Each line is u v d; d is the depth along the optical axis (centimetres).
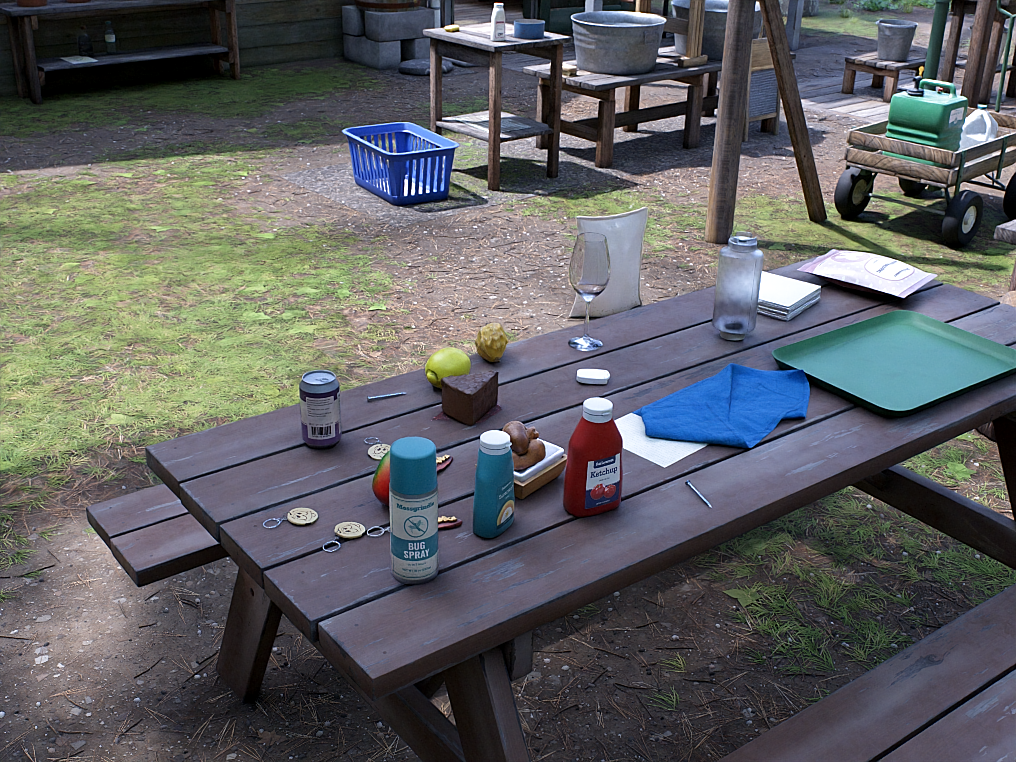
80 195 579.1
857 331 248.2
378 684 147.8
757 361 235.6
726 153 516.2
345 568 168.1
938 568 303.9
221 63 847.4
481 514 174.0
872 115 774.0
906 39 807.1
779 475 194.7
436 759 191.8
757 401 218.5
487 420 210.1
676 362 234.3
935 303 266.3
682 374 229.3
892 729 187.3
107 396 382.5
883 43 813.3
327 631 155.2
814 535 317.2
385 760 238.6
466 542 174.8
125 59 777.7
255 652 238.2
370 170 584.0
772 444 204.3
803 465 197.9
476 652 156.9
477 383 208.2
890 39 808.4
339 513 181.3
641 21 670.6
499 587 164.8
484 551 172.9
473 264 502.2
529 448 185.9
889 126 540.9
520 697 256.4
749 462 198.4
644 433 206.9
